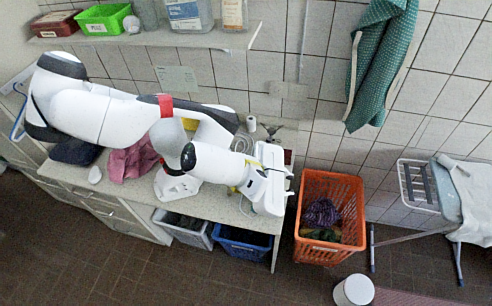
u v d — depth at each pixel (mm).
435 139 1035
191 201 981
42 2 970
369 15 674
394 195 1438
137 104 511
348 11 742
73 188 1174
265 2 790
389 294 1437
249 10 825
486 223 828
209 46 753
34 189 2117
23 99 1010
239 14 723
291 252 1669
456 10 642
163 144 700
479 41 683
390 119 1025
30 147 1187
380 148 1172
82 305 1485
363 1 707
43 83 469
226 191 1002
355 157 1270
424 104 920
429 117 959
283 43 891
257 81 1057
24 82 1000
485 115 870
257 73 1025
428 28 708
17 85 943
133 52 1089
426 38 732
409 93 904
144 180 1058
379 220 1717
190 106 559
